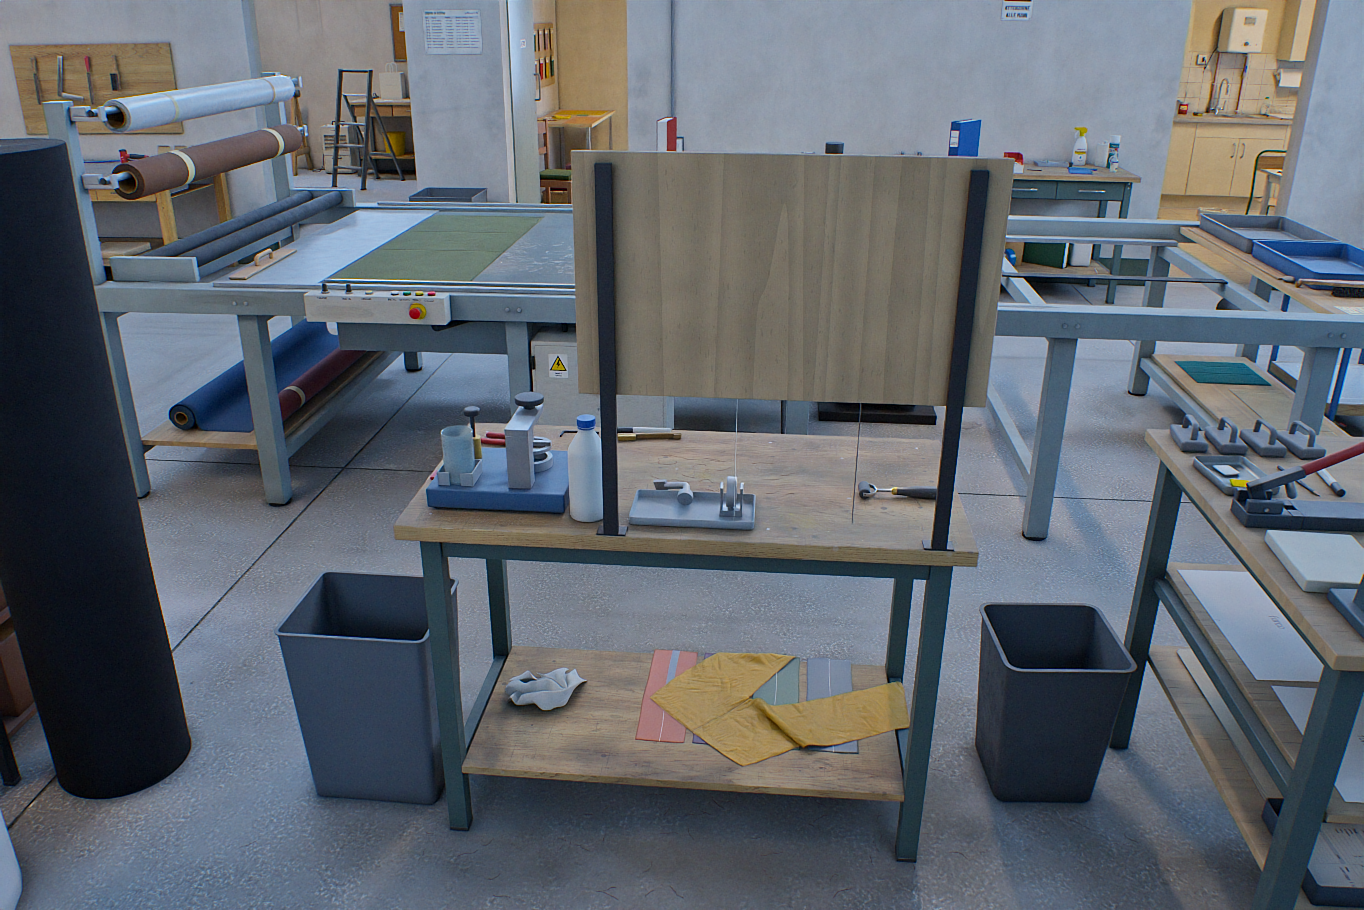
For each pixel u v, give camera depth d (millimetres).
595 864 2473
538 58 10329
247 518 4145
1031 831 2570
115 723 2597
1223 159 10474
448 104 7668
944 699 3069
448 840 2542
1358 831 2128
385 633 2788
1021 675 2485
